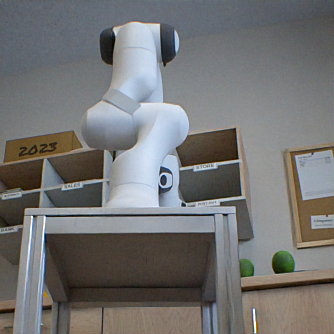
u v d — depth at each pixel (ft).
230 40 8.898
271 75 8.412
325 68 8.208
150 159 4.322
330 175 7.467
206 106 8.497
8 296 8.093
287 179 7.651
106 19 8.805
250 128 8.133
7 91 9.773
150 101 5.434
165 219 3.546
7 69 9.802
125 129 4.454
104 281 4.511
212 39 9.005
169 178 5.749
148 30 4.806
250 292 5.386
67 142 7.767
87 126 4.492
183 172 6.961
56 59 9.594
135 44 4.670
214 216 3.540
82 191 7.372
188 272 4.341
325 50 8.339
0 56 9.519
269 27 8.800
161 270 4.312
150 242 3.900
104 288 4.610
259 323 5.243
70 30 9.010
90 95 9.207
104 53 5.118
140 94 4.694
